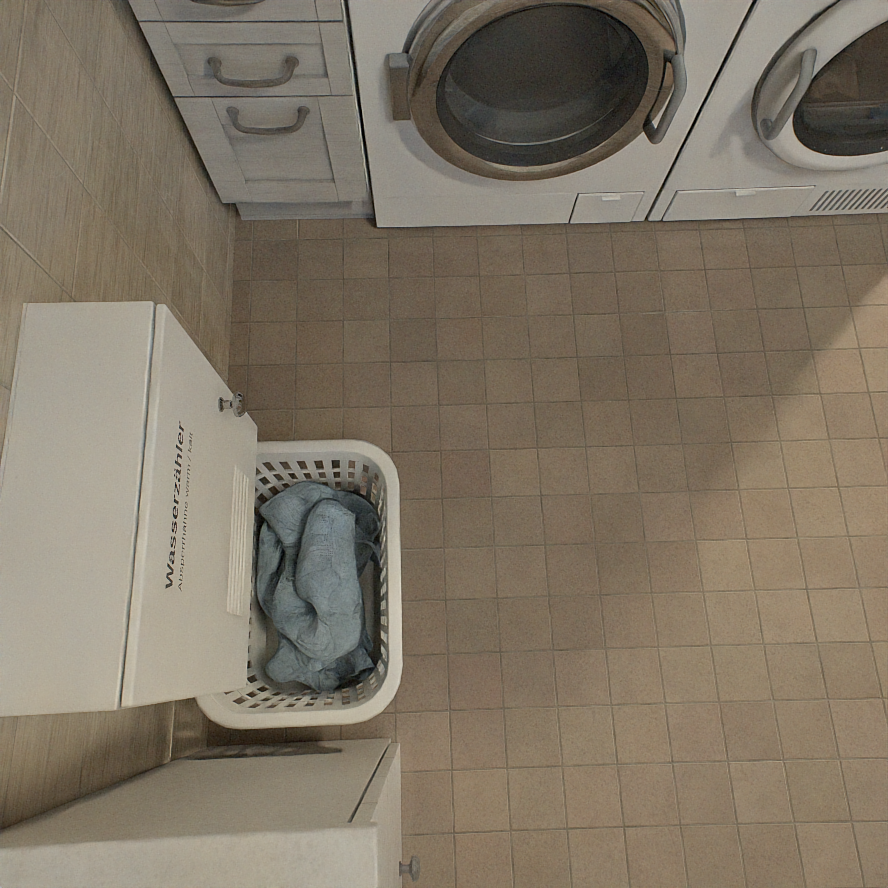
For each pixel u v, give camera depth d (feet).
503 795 4.287
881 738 4.414
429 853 4.197
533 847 4.214
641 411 4.979
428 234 5.346
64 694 2.126
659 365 5.078
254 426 3.722
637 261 5.308
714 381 5.049
